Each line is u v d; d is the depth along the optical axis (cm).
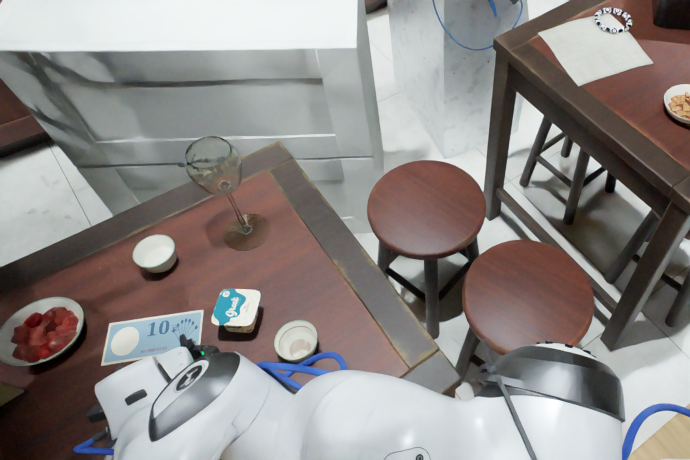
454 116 201.7
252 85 143.6
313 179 172.3
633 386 169.5
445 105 195.4
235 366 66.0
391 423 42.3
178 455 61.0
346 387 47.8
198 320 99.5
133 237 108.6
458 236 143.7
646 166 121.9
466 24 173.8
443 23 170.0
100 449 75.9
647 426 163.3
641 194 130.5
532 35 145.2
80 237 108.2
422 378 94.6
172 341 97.3
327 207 113.5
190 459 61.1
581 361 45.6
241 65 137.9
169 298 101.7
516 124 221.9
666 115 130.5
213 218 111.4
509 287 135.9
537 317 131.8
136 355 95.8
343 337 98.3
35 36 133.8
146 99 144.9
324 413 46.3
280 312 100.7
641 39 145.3
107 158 159.2
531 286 136.3
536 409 43.7
